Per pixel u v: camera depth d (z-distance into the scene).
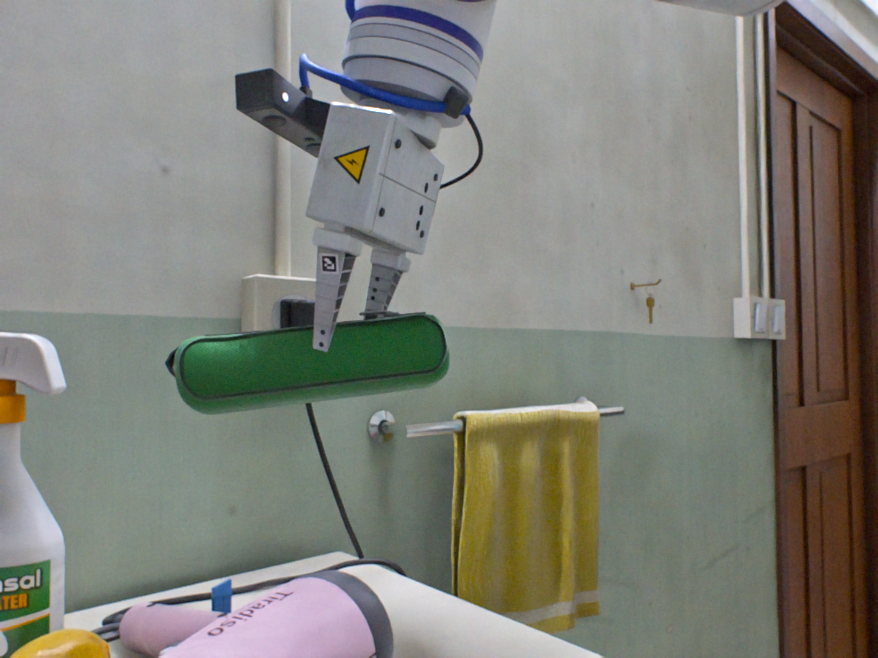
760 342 1.438
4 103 0.528
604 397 1.053
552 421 0.850
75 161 0.561
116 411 0.576
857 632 2.015
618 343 1.083
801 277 1.816
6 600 0.411
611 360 1.069
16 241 0.531
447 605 0.538
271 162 0.682
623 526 1.076
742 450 1.365
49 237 0.547
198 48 0.634
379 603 0.375
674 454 1.188
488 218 0.891
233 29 0.659
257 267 0.668
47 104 0.548
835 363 1.977
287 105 0.465
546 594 0.829
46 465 0.540
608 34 1.091
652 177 1.168
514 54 0.936
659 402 1.160
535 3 0.970
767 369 1.457
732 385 1.345
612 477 1.061
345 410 0.732
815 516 1.828
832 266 1.986
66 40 0.559
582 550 0.881
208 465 0.629
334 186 0.429
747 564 1.364
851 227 2.094
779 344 1.474
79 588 0.553
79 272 0.561
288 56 0.681
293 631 0.321
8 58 0.531
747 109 1.431
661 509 1.154
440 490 0.820
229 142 0.652
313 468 0.703
